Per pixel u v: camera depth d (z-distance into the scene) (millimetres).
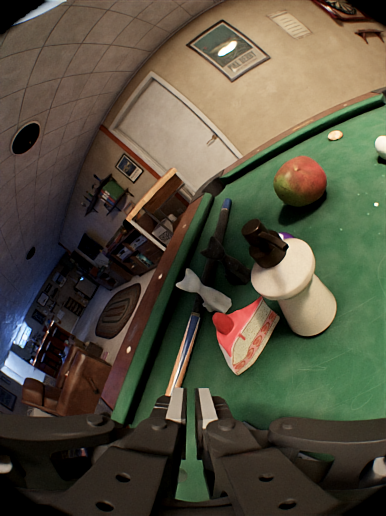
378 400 77
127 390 319
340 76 736
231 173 763
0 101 269
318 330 182
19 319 4153
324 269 246
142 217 2661
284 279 145
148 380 362
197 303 391
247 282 355
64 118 1085
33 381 1170
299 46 662
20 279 2813
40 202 1957
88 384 1351
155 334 404
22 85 331
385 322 128
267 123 1496
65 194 2747
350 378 125
